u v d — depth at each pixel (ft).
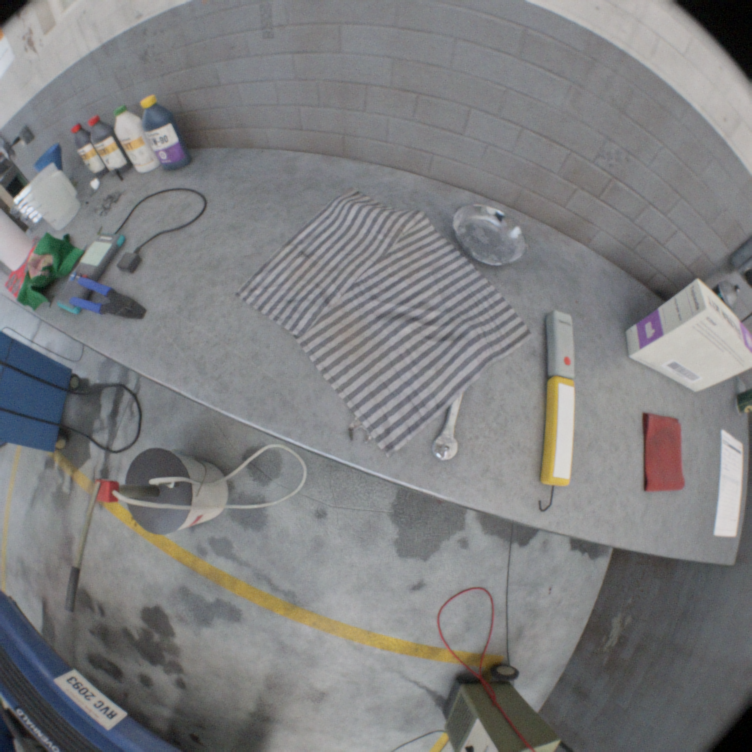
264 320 1.546
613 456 1.335
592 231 1.619
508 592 3.678
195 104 1.608
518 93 1.016
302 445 1.382
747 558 0.960
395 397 1.425
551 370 1.409
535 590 3.655
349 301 1.566
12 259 1.689
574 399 1.426
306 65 1.235
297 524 4.019
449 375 1.414
